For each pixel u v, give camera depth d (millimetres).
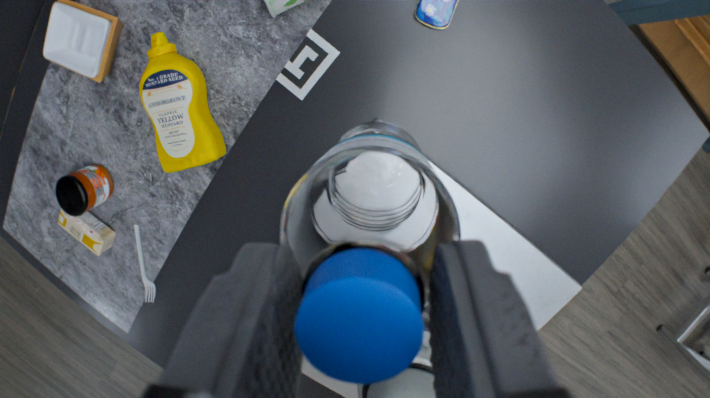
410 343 74
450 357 71
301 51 499
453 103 510
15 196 603
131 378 1737
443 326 79
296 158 548
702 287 1376
